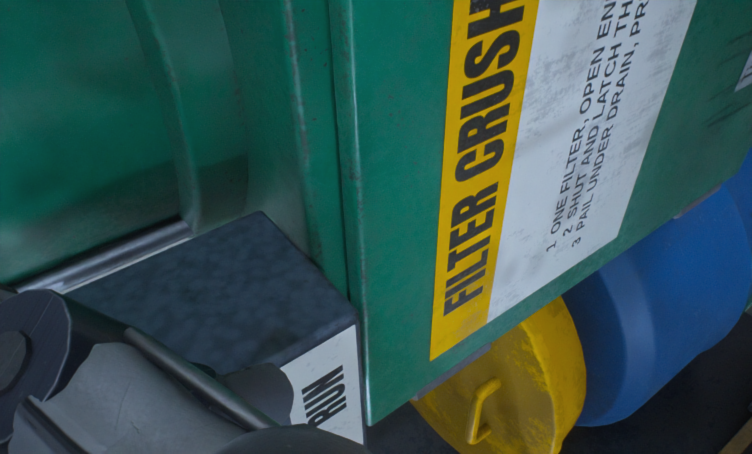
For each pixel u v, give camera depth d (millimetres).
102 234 296
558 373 590
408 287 300
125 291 228
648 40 318
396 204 257
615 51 303
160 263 241
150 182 282
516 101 271
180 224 332
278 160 254
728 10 361
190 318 216
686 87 383
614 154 367
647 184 431
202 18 236
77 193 259
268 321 213
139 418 50
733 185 719
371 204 246
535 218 346
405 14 204
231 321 214
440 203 277
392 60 211
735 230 701
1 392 54
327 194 251
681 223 665
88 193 263
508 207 319
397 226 266
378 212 252
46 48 220
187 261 241
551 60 272
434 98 236
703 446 957
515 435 656
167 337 209
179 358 58
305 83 213
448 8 215
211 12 238
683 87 380
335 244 272
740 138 510
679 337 664
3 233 250
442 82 234
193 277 233
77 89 232
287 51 204
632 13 294
